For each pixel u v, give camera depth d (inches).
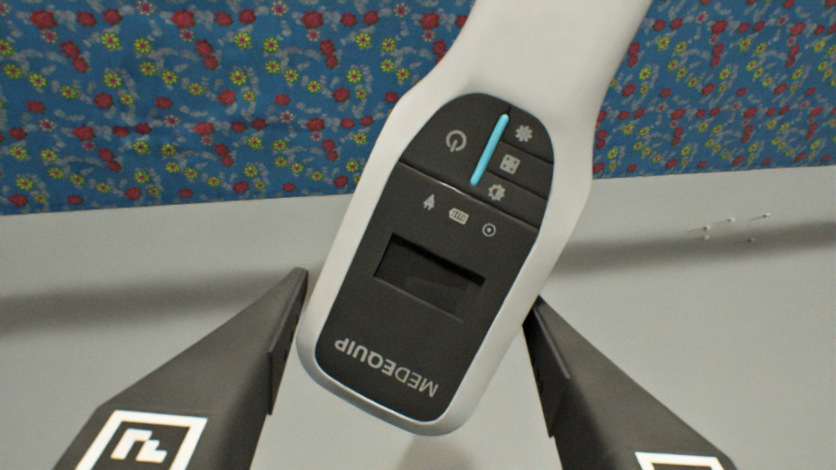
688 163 30.60
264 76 21.62
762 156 31.60
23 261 21.51
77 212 23.82
